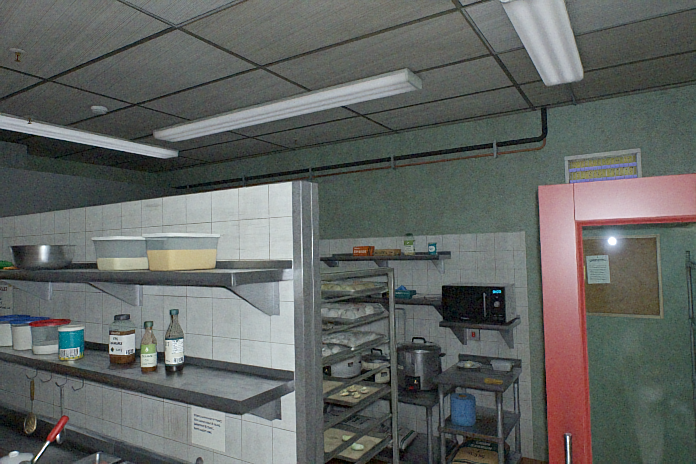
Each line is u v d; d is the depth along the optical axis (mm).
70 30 2282
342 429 2486
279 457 1671
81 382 2344
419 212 4309
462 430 3411
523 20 2136
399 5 2125
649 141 3386
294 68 2825
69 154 5006
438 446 3902
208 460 1858
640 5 2163
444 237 4177
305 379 1623
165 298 2022
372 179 4577
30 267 2151
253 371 1736
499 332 3903
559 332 1490
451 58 2733
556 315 1496
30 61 2629
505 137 3923
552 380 1496
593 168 3513
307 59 2698
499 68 2895
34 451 2274
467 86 3203
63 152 4920
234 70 2834
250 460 1742
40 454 1724
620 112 3487
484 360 3919
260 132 4300
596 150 3564
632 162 3427
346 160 4740
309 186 1699
